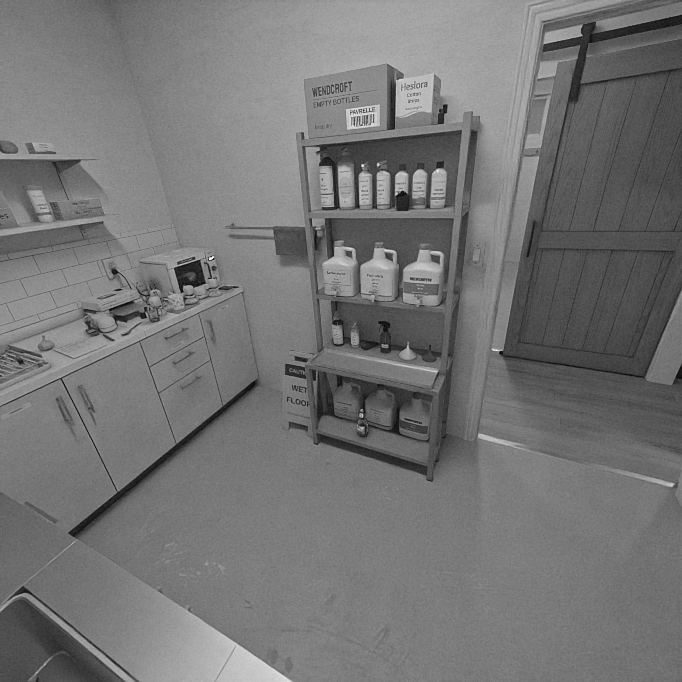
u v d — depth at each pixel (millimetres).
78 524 1848
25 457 1522
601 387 2685
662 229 2350
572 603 1437
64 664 797
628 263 2501
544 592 1475
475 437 2240
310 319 2423
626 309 2623
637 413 2407
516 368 2985
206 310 2284
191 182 2368
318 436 2296
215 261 2511
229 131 2080
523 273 2805
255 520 1842
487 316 1864
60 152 1945
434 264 1665
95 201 1976
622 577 1514
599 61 2146
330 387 2622
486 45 1421
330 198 1793
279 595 1518
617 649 1308
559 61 2258
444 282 1898
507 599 1458
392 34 1539
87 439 1737
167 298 2315
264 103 1916
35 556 798
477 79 1476
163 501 1989
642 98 2142
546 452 2136
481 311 1859
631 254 2473
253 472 2132
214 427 2532
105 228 2200
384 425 2193
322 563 1625
